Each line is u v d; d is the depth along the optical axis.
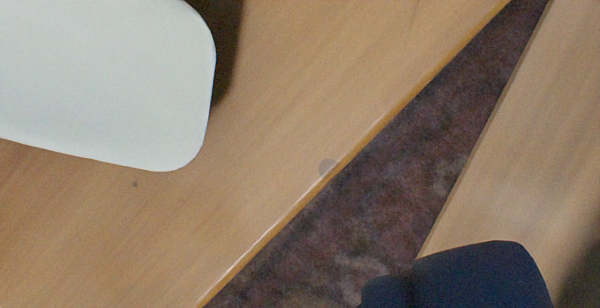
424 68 0.319
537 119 0.380
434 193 1.172
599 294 0.393
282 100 0.335
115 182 0.363
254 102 0.338
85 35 0.334
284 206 0.347
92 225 0.371
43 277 0.385
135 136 0.338
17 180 0.375
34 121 0.346
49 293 0.386
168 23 0.322
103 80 0.338
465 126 1.138
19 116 0.347
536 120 0.380
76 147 0.343
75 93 0.342
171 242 0.364
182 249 0.363
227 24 0.333
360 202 1.201
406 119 1.155
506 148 0.386
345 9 0.320
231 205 0.353
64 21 0.335
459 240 0.403
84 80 0.339
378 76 0.324
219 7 0.332
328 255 1.234
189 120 0.331
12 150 0.371
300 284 1.257
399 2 0.315
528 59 0.374
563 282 0.396
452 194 0.399
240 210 0.352
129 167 0.359
